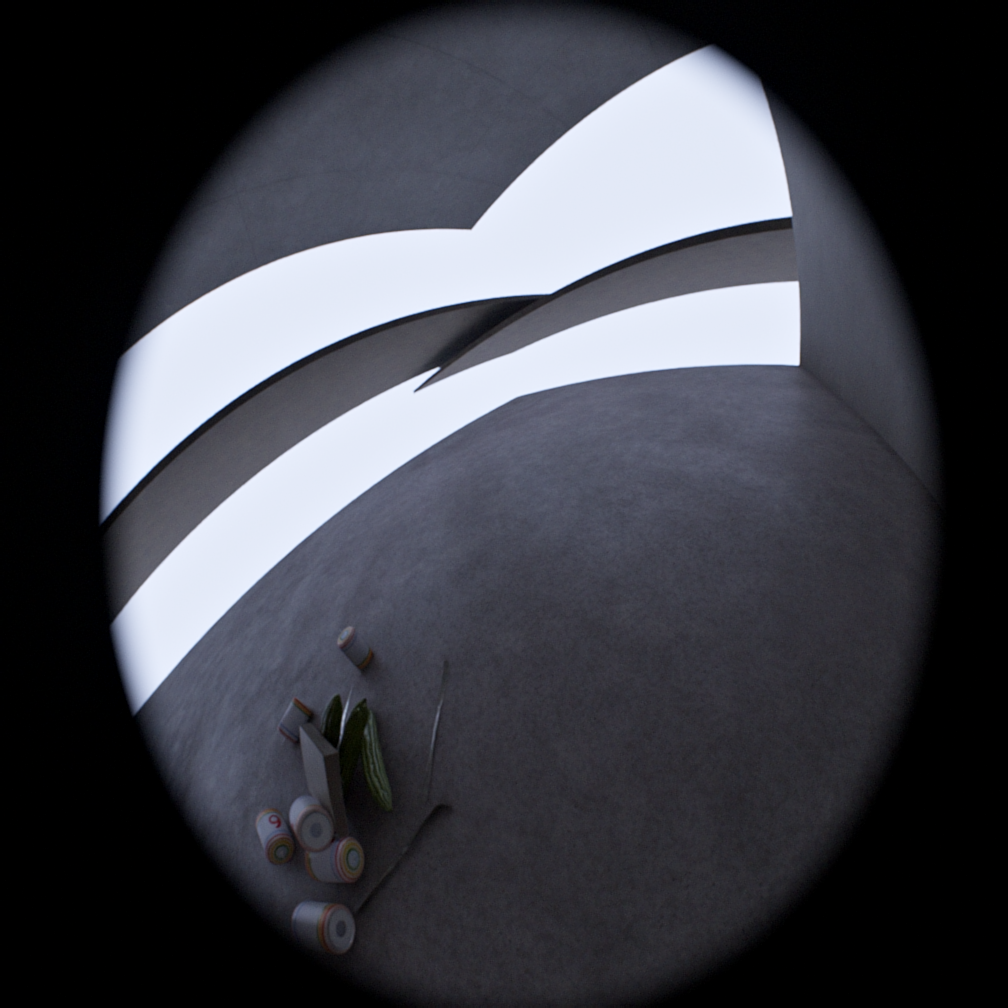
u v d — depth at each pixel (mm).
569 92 807
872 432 333
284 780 236
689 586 353
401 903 123
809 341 830
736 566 334
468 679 368
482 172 1543
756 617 257
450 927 107
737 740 170
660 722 229
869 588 158
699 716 212
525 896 130
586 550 519
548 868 149
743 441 609
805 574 249
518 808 206
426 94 620
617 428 1045
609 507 609
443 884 144
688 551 407
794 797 94
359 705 280
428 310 2816
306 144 505
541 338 8025
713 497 485
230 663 582
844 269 323
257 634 708
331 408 4327
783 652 202
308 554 1326
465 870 157
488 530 729
